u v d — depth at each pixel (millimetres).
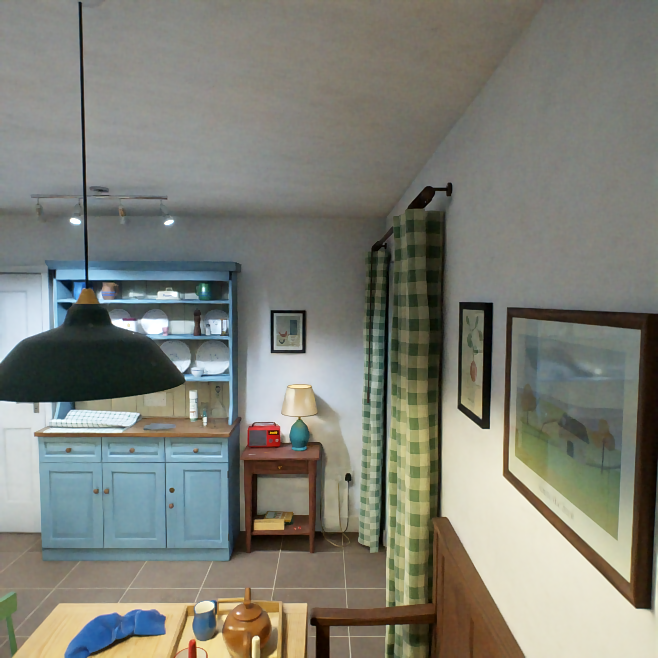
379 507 3659
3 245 3753
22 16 1092
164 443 3401
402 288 1941
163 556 3458
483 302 1385
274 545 3691
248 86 1446
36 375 873
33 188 2821
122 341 964
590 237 848
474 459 1498
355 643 2646
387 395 3604
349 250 3781
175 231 3759
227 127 1793
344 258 3785
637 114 722
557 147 971
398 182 2619
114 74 1373
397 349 2024
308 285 3795
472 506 1516
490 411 1356
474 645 1349
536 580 1056
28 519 3844
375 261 3491
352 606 2965
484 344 1345
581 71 881
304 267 3786
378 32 1148
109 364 915
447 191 1802
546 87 1021
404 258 1939
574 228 903
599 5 824
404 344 1934
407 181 2596
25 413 3791
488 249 1380
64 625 1616
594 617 829
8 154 2151
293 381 3841
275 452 3614
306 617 1667
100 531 3433
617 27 773
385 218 3769
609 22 795
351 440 3875
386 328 3686
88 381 880
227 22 1111
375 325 3460
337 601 3013
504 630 1191
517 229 1172
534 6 1043
